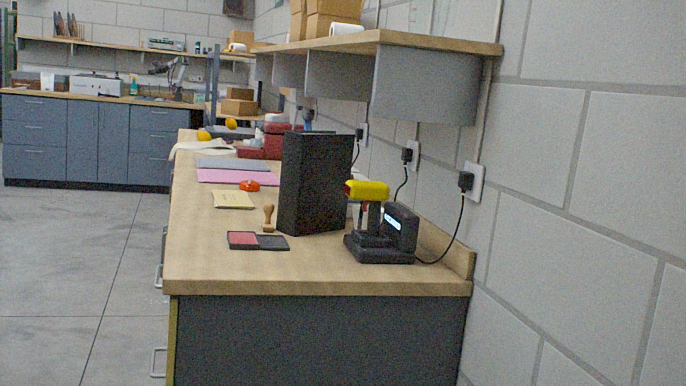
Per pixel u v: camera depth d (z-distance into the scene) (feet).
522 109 3.865
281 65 9.193
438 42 3.992
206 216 5.395
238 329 4.009
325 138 5.044
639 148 2.863
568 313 3.315
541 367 3.528
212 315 3.942
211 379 4.038
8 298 10.122
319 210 5.178
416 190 5.527
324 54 6.636
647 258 2.781
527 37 3.858
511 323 3.863
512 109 3.982
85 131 17.884
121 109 18.003
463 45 4.041
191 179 6.987
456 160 4.768
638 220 2.844
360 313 4.213
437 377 4.492
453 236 4.487
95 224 14.936
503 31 4.156
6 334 8.879
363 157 7.190
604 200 3.078
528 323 3.688
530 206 3.725
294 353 4.151
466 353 4.427
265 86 16.258
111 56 19.553
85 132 17.890
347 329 4.214
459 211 4.663
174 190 6.312
